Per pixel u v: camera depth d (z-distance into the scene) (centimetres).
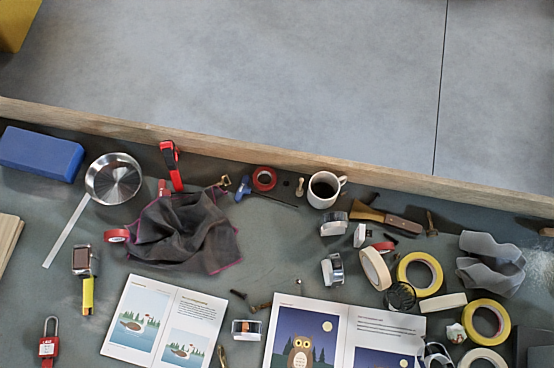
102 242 129.4
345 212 122.7
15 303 123.5
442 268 127.7
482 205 133.1
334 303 123.7
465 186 125.3
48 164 130.6
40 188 134.7
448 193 130.1
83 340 120.5
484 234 124.3
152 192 134.5
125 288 124.5
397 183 130.6
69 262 127.4
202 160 138.1
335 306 123.4
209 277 126.3
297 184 135.8
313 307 123.3
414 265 127.9
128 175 135.0
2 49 245.7
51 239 129.6
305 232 130.8
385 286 118.4
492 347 120.7
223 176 134.5
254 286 125.6
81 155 135.6
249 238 130.1
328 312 122.9
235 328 112.3
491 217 132.8
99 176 134.8
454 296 114.4
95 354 119.3
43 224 131.0
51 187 134.8
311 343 120.2
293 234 130.6
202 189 135.0
